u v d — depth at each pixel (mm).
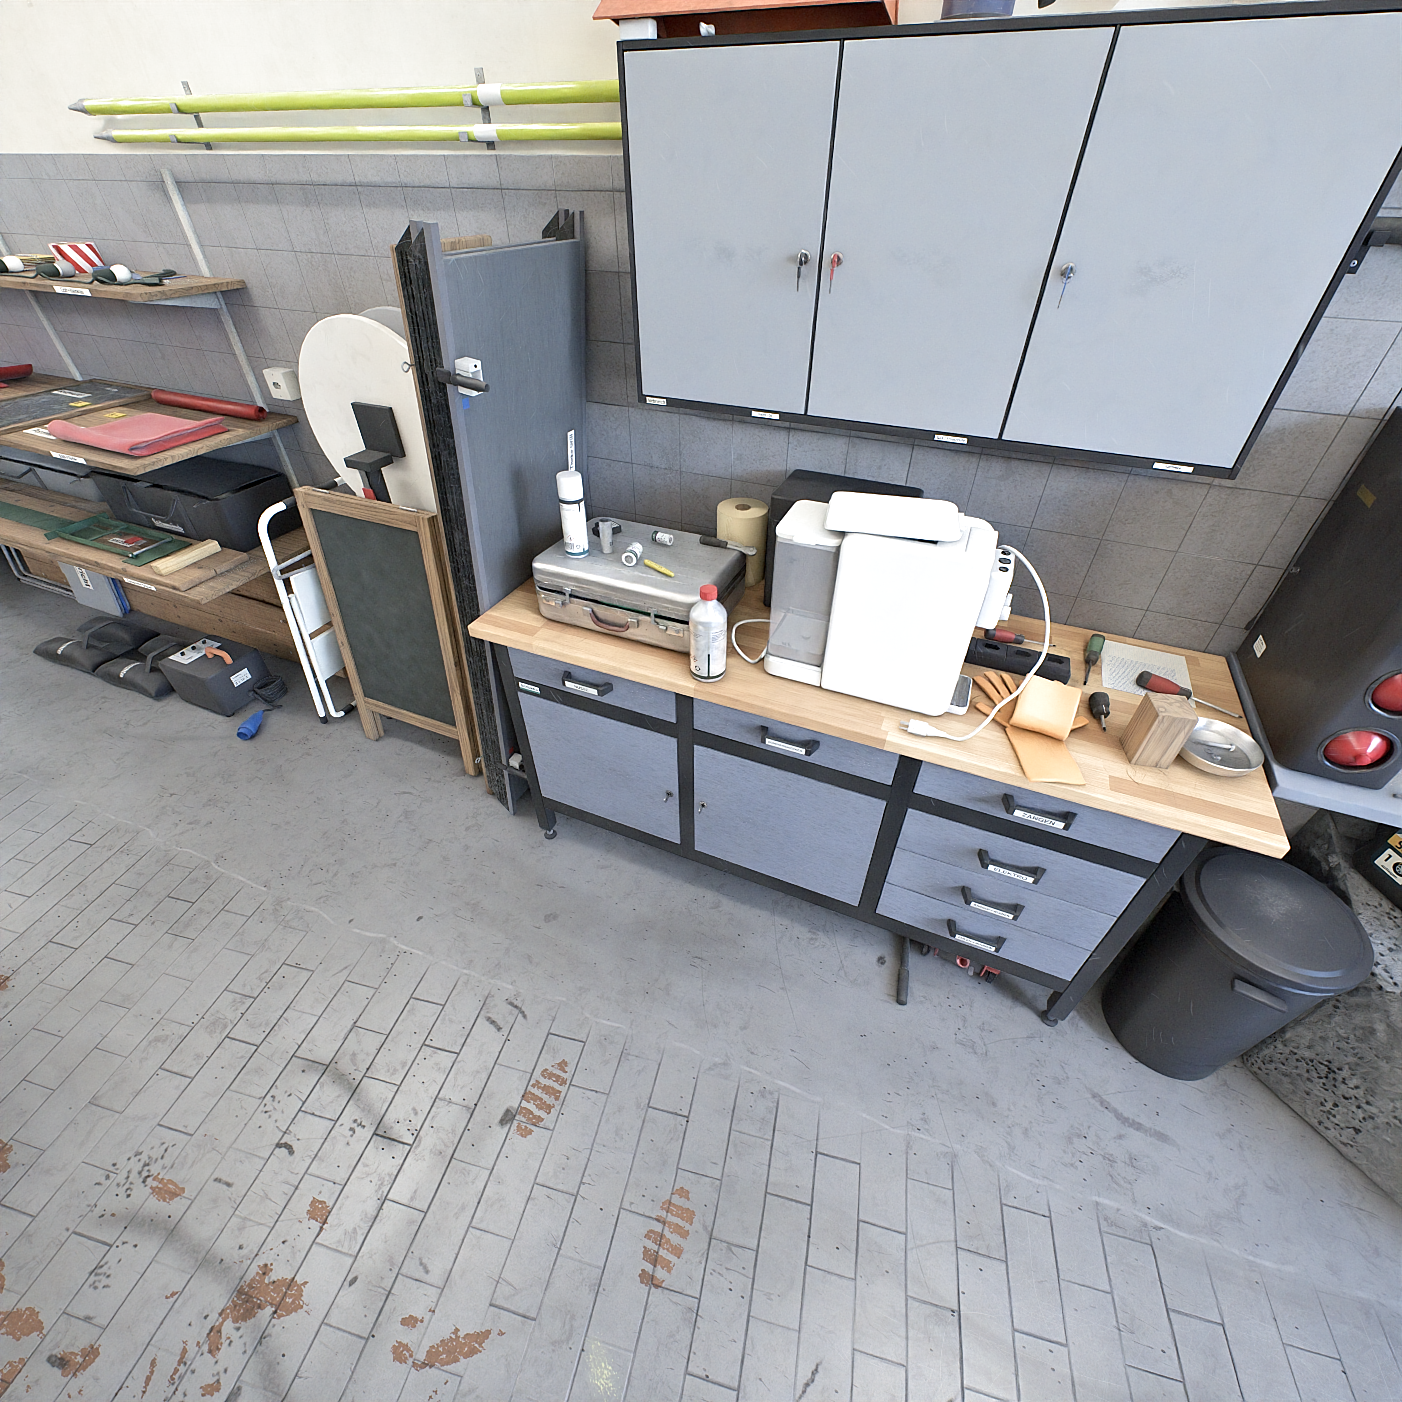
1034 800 1260
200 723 2548
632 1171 1421
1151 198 987
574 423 1709
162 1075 1564
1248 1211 1374
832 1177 1415
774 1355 1202
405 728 2534
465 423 1335
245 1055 1600
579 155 1425
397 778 2327
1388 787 1172
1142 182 980
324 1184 1399
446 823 2169
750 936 1858
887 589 1189
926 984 1752
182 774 2335
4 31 1807
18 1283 1272
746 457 1686
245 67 1604
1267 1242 1334
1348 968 1230
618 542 1604
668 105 1153
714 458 1722
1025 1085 1560
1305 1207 1380
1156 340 1082
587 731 1691
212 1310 1244
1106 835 1243
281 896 1948
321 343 1798
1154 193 982
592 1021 1670
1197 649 1529
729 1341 1216
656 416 1716
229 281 1942
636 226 1289
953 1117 1506
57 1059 1590
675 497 1839
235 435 2067
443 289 1166
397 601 2039
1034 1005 1710
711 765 1577
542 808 2014
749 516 1616
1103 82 949
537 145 1452
